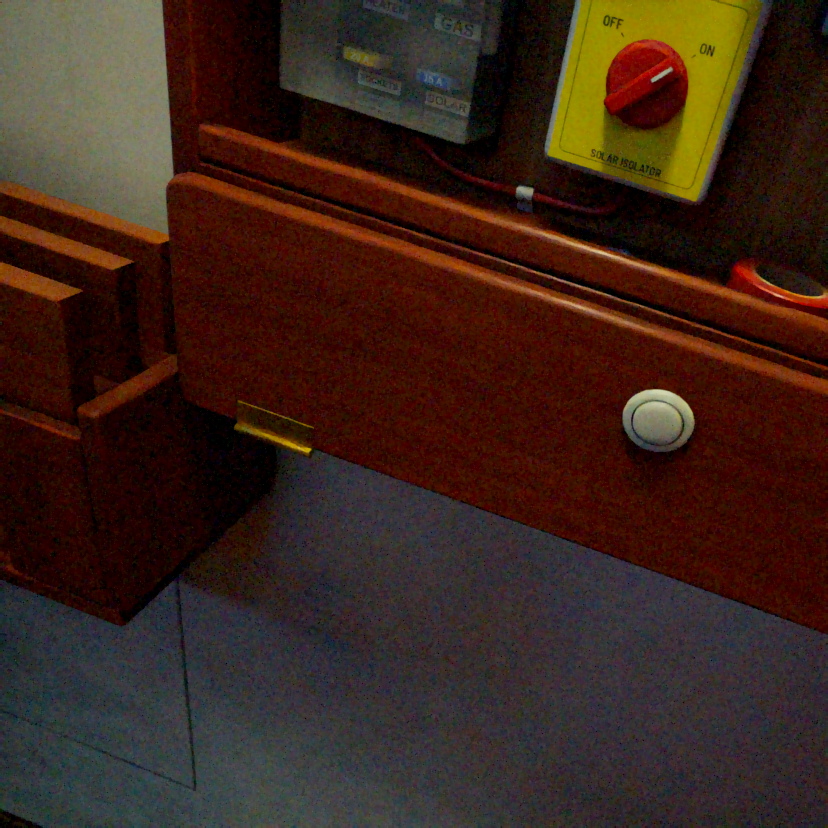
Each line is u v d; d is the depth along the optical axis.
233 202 0.301
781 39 0.304
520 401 0.315
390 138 0.369
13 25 0.399
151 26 0.380
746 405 0.288
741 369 0.281
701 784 0.579
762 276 0.331
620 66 0.276
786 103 0.316
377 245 0.295
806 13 0.297
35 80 0.413
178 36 0.285
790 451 0.294
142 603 0.419
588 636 0.527
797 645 0.480
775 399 0.284
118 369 0.380
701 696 0.528
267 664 0.649
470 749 0.636
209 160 0.310
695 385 0.290
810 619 0.334
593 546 0.346
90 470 0.346
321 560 0.560
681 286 0.284
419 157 0.370
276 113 0.355
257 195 0.303
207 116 0.309
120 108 0.408
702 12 0.267
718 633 0.493
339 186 0.300
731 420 0.293
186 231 0.314
